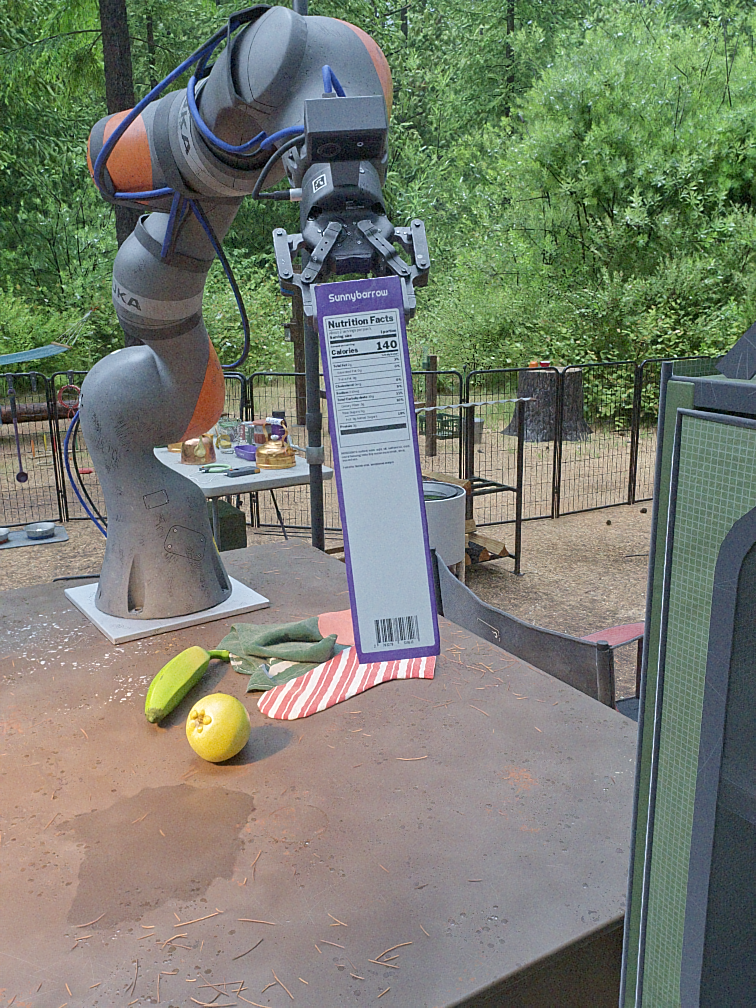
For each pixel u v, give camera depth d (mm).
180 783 1000
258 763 1039
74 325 10843
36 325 10874
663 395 518
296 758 1049
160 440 1454
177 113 1009
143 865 860
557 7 17950
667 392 516
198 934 767
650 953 587
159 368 1409
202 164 1000
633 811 590
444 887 822
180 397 1414
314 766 1031
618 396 9185
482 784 989
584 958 787
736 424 468
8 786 999
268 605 1535
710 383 490
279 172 1016
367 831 908
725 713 501
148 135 1045
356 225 781
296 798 967
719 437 479
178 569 1466
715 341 9269
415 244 772
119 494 1439
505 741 1080
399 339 640
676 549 516
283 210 16109
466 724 1123
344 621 1400
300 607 1535
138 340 9423
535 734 1096
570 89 9325
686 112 10739
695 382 499
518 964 729
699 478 494
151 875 845
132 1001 697
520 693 1205
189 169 1028
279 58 793
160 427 1425
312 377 2005
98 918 786
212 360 1423
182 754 1061
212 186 1036
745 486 469
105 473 1435
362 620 660
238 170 969
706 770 518
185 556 1474
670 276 8998
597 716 1139
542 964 738
